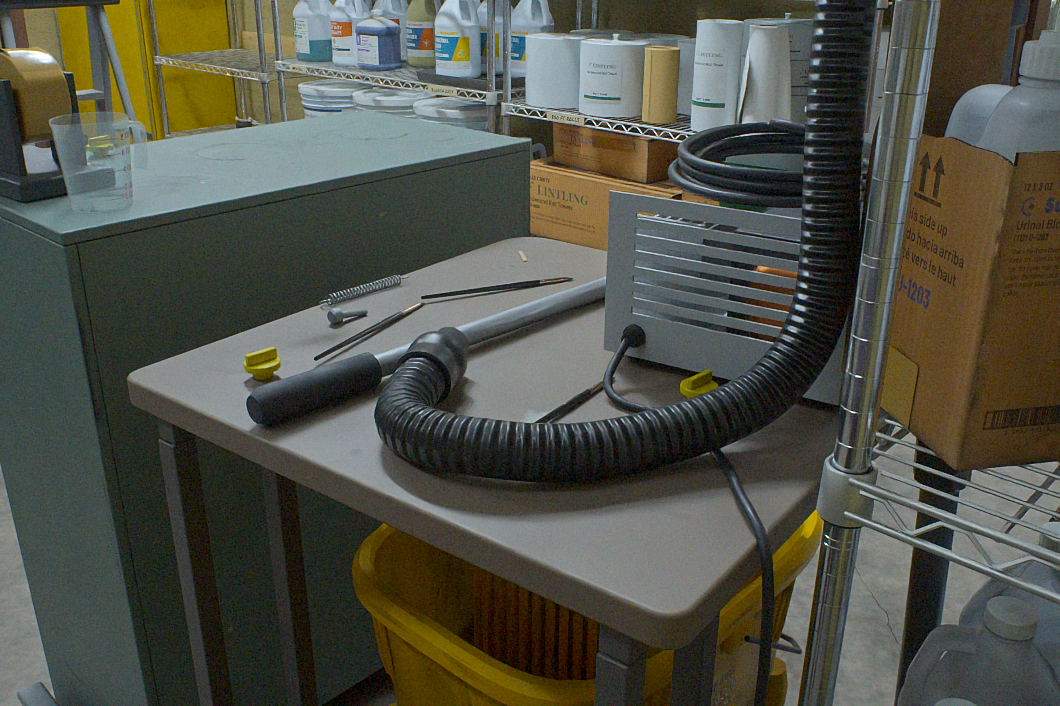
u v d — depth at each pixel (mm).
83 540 1171
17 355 1149
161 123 4790
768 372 770
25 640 1621
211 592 991
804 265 770
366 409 856
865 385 641
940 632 897
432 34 3688
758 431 824
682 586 627
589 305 1100
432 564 1243
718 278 954
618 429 733
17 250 1052
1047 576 972
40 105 1061
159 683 1185
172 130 4841
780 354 774
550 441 718
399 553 1188
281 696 1338
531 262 1242
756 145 1032
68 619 1310
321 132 1445
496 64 3453
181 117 4857
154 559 1133
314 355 964
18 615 1680
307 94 3825
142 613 1142
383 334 1016
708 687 773
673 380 917
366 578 1072
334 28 3683
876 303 619
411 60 3739
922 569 1042
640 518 700
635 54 2822
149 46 4644
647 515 703
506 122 3134
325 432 816
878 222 602
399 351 910
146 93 4696
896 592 1761
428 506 712
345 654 1408
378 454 783
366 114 1591
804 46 2637
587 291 1084
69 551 1222
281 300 1166
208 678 1017
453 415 737
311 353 969
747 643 1122
